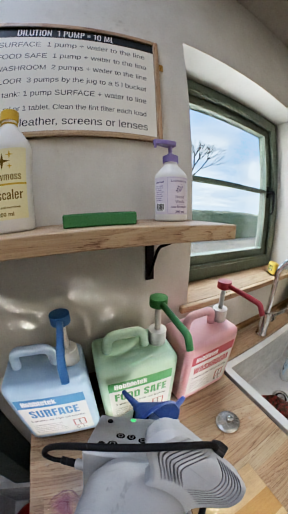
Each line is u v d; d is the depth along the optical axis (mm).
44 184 345
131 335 365
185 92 378
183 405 420
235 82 464
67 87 286
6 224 242
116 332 361
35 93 268
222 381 482
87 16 226
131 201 422
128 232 231
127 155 386
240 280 735
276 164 775
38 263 386
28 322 412
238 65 393
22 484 420
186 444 70
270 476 187
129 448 70
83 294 444
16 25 181
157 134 385
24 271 379
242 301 696
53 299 420
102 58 282
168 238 253
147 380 349
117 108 338
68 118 312
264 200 838
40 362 327
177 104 383
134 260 467
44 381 282
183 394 424
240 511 143
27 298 396
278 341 662
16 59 221
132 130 366
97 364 339
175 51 326
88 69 284
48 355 314
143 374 340
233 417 350
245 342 632
